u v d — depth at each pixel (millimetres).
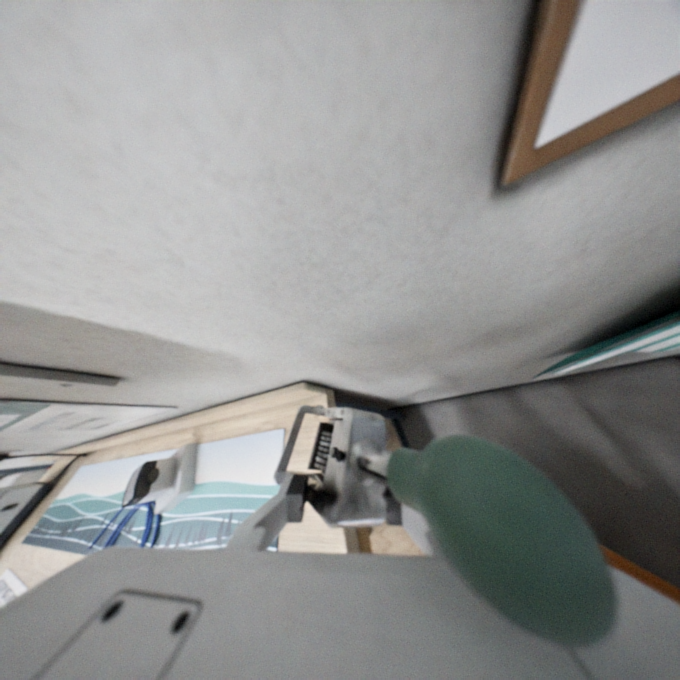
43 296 95
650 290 181
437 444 59
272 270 100
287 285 111
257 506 248
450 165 69
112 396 238
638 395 644
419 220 86
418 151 64
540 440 681
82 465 589
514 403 784
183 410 361
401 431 731
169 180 62
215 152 58
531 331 236
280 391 293
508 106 58
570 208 91
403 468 67
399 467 69
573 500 569
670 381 631
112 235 75
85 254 80
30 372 148
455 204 82
